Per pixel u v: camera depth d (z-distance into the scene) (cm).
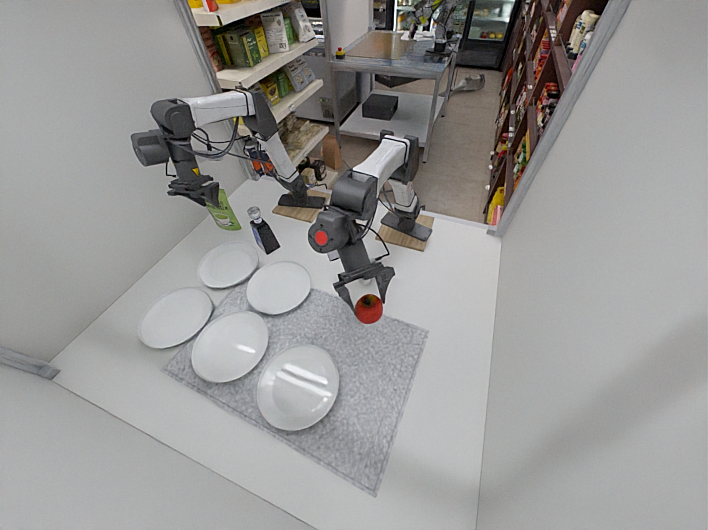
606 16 54.7
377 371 73.5
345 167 295.0
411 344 78.0
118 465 38.8
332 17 243.7
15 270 66.5
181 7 83.1
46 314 74.3
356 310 60.8
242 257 99.3
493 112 370.5
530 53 222.7
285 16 167.9
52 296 74.5
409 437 64.3
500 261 95.8
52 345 77.4
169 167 95.1
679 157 29.8
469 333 80.1
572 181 55.3
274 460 62.1
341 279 59.3
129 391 72.2
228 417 67.8
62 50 64.1
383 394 69.9
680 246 26.6
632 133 39.6
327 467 60.8
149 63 81.2
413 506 56.7
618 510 25.2
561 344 42.5
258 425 66.2
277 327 82.3
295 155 204.0
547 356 45.7
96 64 70.3
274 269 95.0
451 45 265.0
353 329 81.3
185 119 65.4
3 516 19.6
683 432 21.6
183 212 104.8
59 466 30.5
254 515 45.4
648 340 27.2
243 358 75.8
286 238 106.2
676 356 23.9
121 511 27.5
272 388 70.7
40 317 73.3
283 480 59.8
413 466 60.8
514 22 430.3
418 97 350.8
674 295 25.7
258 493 58.5
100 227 80.7
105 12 69.3
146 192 90.2
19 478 24.9
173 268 98.1
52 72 63.6
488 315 83.6
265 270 94.4
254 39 145.8
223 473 60.8
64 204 71.7
